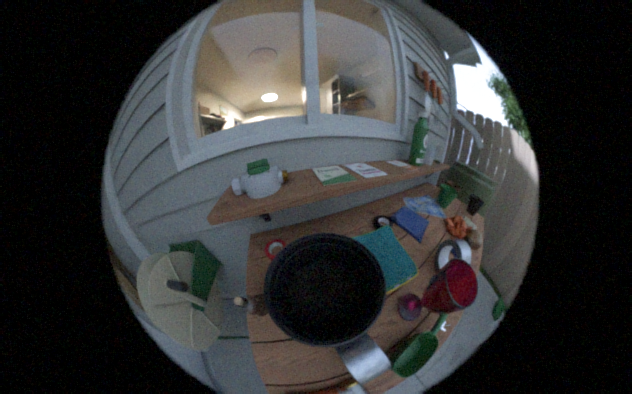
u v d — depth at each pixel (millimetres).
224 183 259
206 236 306
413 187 624
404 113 338
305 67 189
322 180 242
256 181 178
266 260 280
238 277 490
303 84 237
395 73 244
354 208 476
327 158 341
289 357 77
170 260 131
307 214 428
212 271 302
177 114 108
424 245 271
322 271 222
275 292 137
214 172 235
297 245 200
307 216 432
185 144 174
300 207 392
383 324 125
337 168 311
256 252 301
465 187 446
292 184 239
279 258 172
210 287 244
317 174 275
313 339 71
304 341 64
